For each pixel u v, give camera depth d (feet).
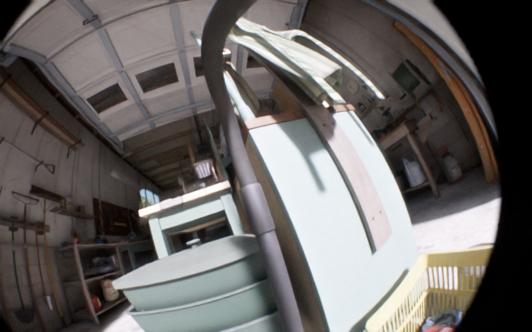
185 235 20.016
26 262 1.620
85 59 2.582
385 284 0.748
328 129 1.153
